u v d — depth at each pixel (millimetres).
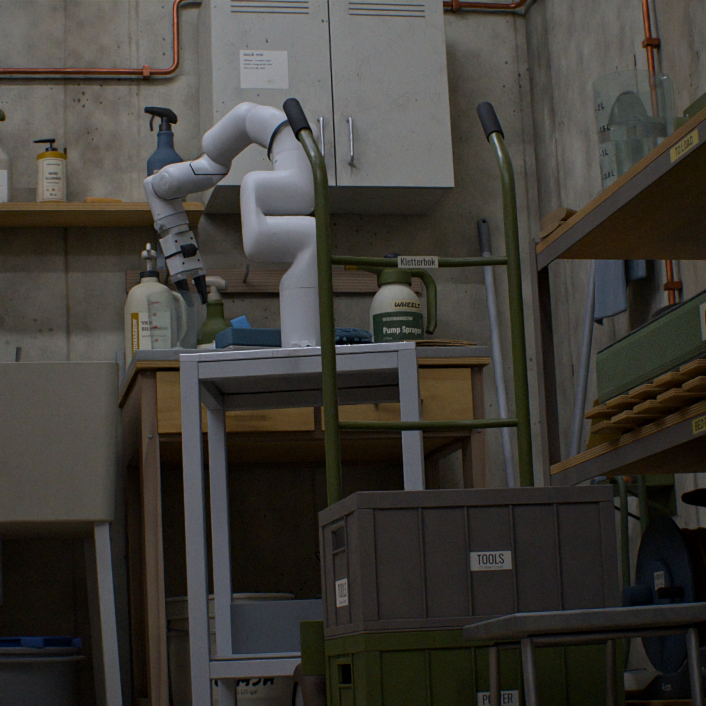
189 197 4750
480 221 4878
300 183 3847
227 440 4089
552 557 2773
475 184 4915
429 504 2745
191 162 4237
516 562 2760
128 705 4478
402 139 4612
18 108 4702
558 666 2744
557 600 2763
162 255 4702
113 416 3958
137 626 4410
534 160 4963
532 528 2775
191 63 4819
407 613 2711
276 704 4100
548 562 2771
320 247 3116
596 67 4460
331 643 2917
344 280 4771
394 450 4491
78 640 4055
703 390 2578
